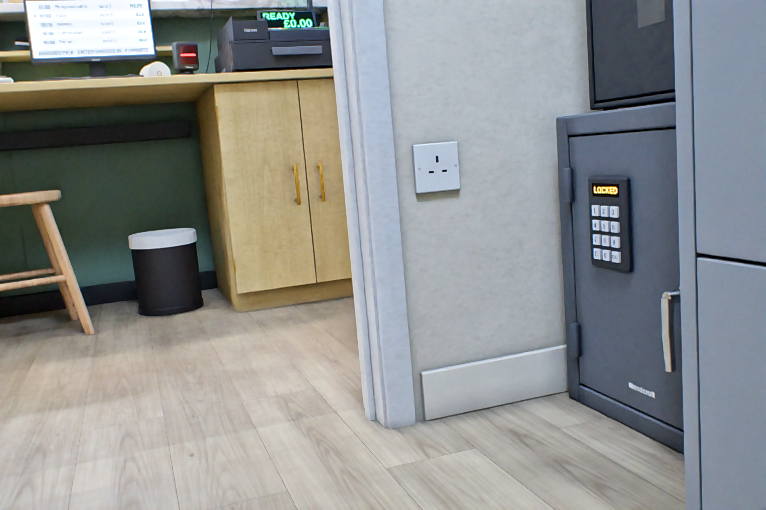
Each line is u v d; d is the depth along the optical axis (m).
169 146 2.829
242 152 2.310
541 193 1.356
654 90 1.113
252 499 1.068
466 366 1.328
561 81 1.345
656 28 1.092
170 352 1.964
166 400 1.559
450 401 1.325
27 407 1.591
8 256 2.686
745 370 0.695
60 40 2.423
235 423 1.386
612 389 1.244
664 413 1.125
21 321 2.575
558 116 1.351
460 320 1.330
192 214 2.885
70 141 2.630
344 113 1.262
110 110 2.746
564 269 1.334
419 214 1.281
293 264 2.403
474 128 1.298
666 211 1.065
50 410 1.557
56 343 2.185
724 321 0.712
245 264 2.352
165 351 1.979
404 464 1.143
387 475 1.110
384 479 1.097
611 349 1.232
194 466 1.203
